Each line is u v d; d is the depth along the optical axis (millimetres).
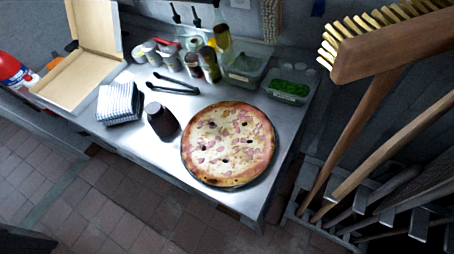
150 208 1587
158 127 727
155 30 1148
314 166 726
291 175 1540
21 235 1318
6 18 1159
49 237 1575
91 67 1067
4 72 1103
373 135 1022
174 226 1494
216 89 859
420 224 596
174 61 899
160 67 985
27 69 1199
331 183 690
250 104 793
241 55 787
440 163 410
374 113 911
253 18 824
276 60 887
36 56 1327
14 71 1132
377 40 259
